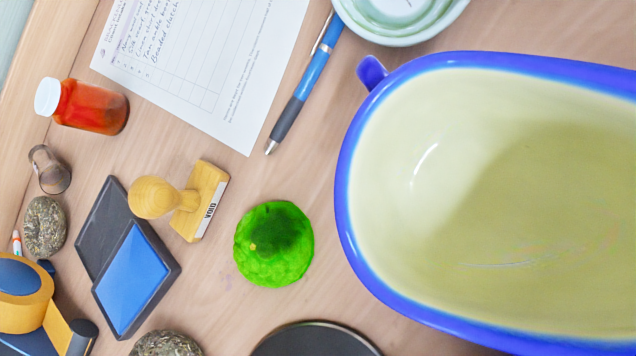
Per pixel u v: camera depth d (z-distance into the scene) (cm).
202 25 33.8
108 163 41.8
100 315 37.0
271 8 27.4
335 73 22.1
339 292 18.4
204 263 27.8
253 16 28.9
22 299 37.2
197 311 27.0
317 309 19.2
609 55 11.4
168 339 25.5
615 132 8.7
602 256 9.6
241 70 29.0
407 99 13.4
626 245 9.3
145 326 31.2
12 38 50.7
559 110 9.5
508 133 11.9
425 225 14.5
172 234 31.4
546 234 10.9
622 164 9.2
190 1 35.9
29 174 59.0
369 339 15.8
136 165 37.6
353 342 16.0
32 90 53.3
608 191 9.8
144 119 38.1
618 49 11.3
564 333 7.6
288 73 25.3
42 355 35.1
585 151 9.9
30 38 49.9
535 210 11.3
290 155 23.9
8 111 52.8
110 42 47.2
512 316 8.7
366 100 13.3
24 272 42.2
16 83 51.6
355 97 20.6
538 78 8.6
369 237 13.6
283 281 20.7
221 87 30.4
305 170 22.7
